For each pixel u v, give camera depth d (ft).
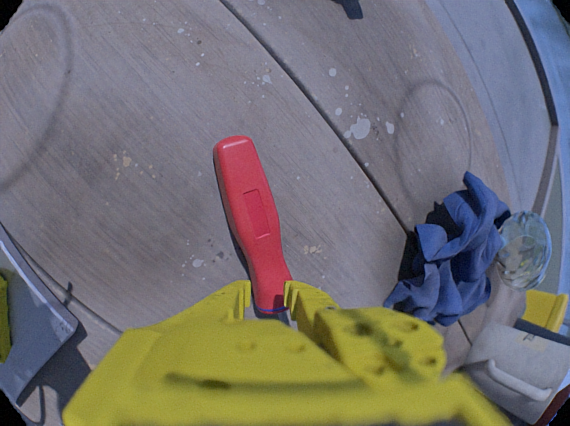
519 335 0.953
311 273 0.602
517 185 7.015
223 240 0.509
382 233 0.674
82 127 0.373
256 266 0.467
